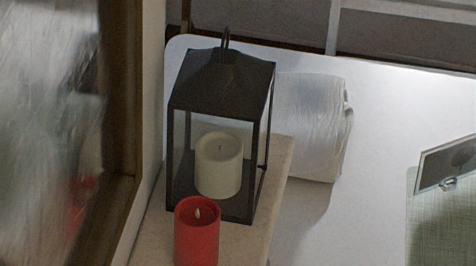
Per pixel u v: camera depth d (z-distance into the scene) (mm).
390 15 4255
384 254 2712
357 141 2957
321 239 2735
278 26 4369
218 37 4406
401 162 2914
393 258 2705
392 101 3062
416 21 4250
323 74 3004
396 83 3110
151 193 2042
